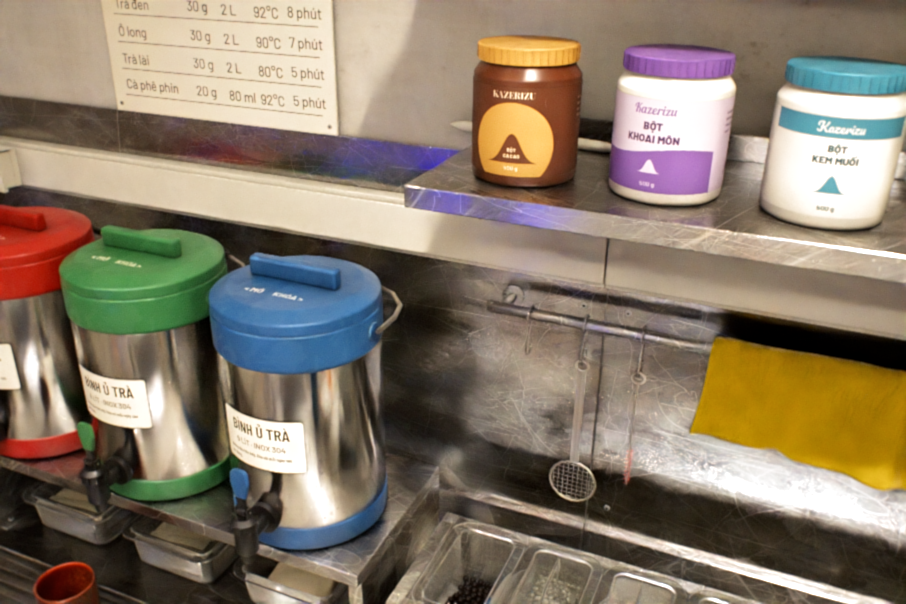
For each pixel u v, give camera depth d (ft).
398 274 4.031
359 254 4.077
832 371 3.172
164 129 4.261
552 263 3.571
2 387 3.924
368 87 3.727
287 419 3.258
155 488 3.782
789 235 2.443
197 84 4.064
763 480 3.679
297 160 4.008
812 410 3.252
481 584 3.970
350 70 3.730
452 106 3.602
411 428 4.377
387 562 3.688
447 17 3.457
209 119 4.118
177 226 4.484
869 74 2.293
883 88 2.305
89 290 3.387
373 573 3.564
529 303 3.804
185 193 4.241
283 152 4.023
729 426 3.422
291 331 3.094
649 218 2.566
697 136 2.560
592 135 3.359
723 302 3.335
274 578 4.067
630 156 2.656
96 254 3.610
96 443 3.846
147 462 3.726
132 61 4.168
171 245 3.541
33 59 4.460
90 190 4.502
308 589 3.988
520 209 2.716
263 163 4.095
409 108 3.687
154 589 4.177
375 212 3.828
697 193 2.646
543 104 2.699
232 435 3.435
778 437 3.377
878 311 3.109
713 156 2.616
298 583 4.009
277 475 3.380
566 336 3.794
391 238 3.848
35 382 3.938
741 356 3.293
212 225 4.382
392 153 3.786
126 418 3.630
